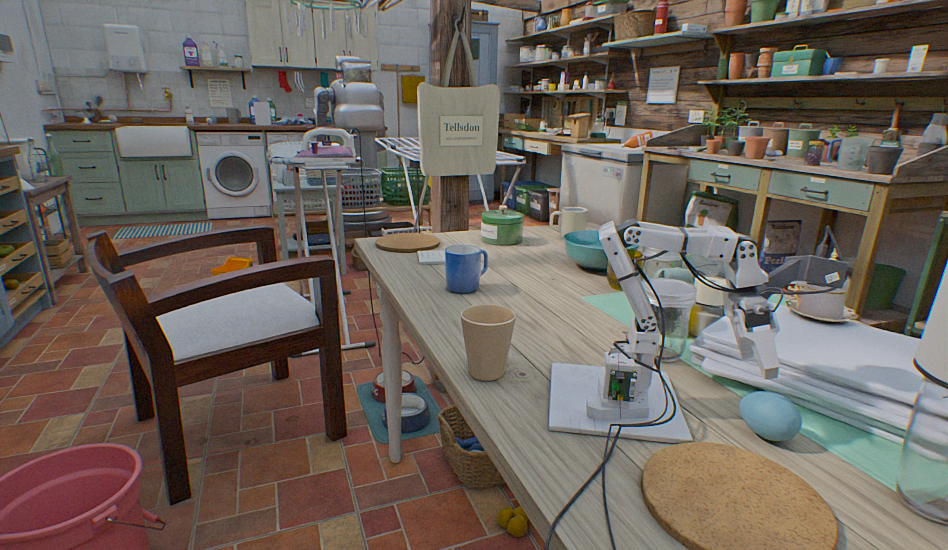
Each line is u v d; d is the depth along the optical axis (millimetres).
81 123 4943
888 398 695
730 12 3465
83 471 1390
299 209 2618
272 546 1467
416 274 1310
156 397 1495
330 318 1782
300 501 1634
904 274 2683
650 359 710
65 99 5076
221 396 2199
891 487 601
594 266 1322
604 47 4671
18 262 2732
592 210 4327
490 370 802
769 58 3264
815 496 567
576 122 4807
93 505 1416
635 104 4708
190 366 1532
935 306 517
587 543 516
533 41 6276
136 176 4989
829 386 728
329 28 5446
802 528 523
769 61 3269
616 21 4434
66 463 1368
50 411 2069
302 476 1744
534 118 6208
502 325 772
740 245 641
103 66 5114
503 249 1553
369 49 5643
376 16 5858
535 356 897
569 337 973
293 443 1909
